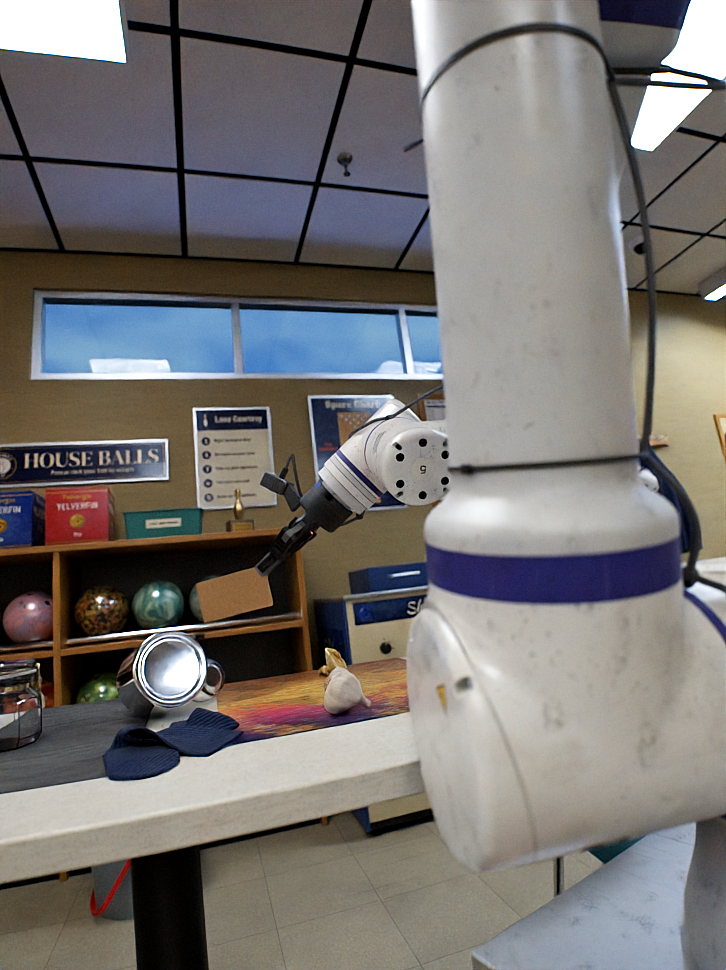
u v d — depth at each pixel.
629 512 0.272
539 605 0.271
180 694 0.751
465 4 0.287
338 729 0.613
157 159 2.146
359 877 1.603
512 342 0.288
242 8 1.606
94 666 2.227
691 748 0.274
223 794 0.439
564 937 0.398
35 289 2.576
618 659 0.266
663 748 0.272
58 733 0.739
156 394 2.600
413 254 3.006
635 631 0.267
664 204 2.779
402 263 3.081
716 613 0.316
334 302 3.027
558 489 0.283
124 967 1.269
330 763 0.492
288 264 2.975
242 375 2.772
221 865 1.770
